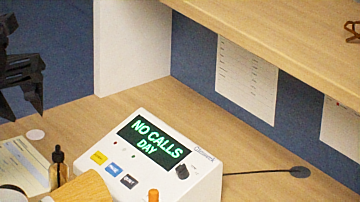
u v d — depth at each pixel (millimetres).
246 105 2212
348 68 1698
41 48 4192
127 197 1917
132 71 2333
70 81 3955
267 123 2173
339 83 1651
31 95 1673
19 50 4171
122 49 2287
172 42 2367
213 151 2126
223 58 2230
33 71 1641
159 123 2028
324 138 2040
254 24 1835
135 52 2315
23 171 2034
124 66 2311
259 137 2180
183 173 1894
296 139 2111
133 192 1921
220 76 2257
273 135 2168
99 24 2219
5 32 1694
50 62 4087
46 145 2126
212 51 2255
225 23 1837
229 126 2216
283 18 1861
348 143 1988
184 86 2365
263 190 2008
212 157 1923
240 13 1874
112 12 2225
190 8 1906
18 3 4573
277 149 2140
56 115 2233
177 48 2358
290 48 1756
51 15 4472
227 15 1864
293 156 2119
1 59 1668
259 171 2057
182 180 1905
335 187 2024
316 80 1685
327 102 2003
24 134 2160
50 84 3929
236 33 1818
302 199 1985
